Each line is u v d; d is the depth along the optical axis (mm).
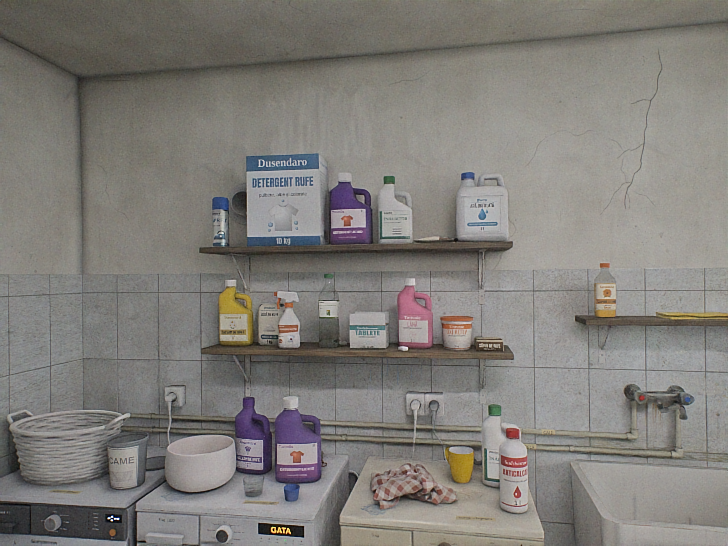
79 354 2398
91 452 1889
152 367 2361
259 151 2268
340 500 1985
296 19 1876
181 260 2334
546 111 2062
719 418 1962
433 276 2141
